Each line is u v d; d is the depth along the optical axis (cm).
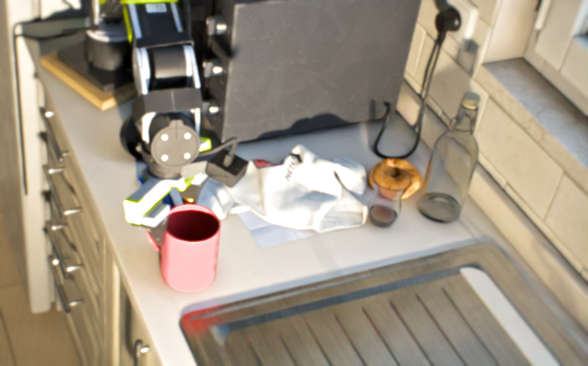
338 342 130.1
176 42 118.6
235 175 120.4
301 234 145.5
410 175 156.2
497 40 151.5
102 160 153.7
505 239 150.6
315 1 146.6
